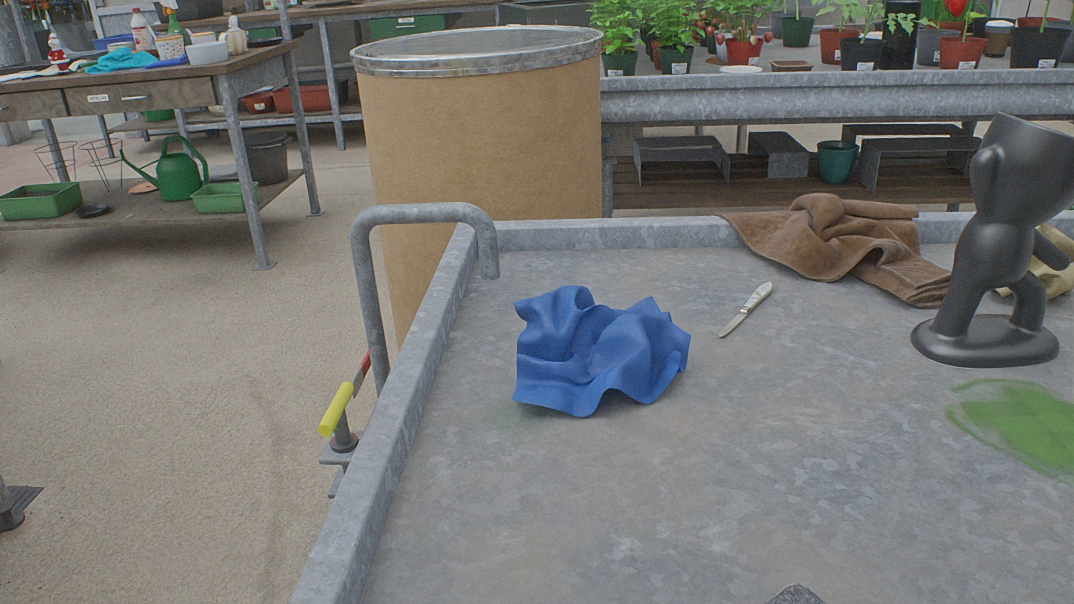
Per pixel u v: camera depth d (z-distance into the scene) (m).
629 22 2.223
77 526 1.517
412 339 0.680
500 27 1.839
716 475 0.532
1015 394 0.594
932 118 2.034
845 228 0.840
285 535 1.476
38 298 2.668
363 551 0.456
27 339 2.356
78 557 1.432
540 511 0.509
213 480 1.647
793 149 2.406
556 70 1.411
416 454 0.575
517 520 0.502
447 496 0.528
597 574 0.454
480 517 0.507
